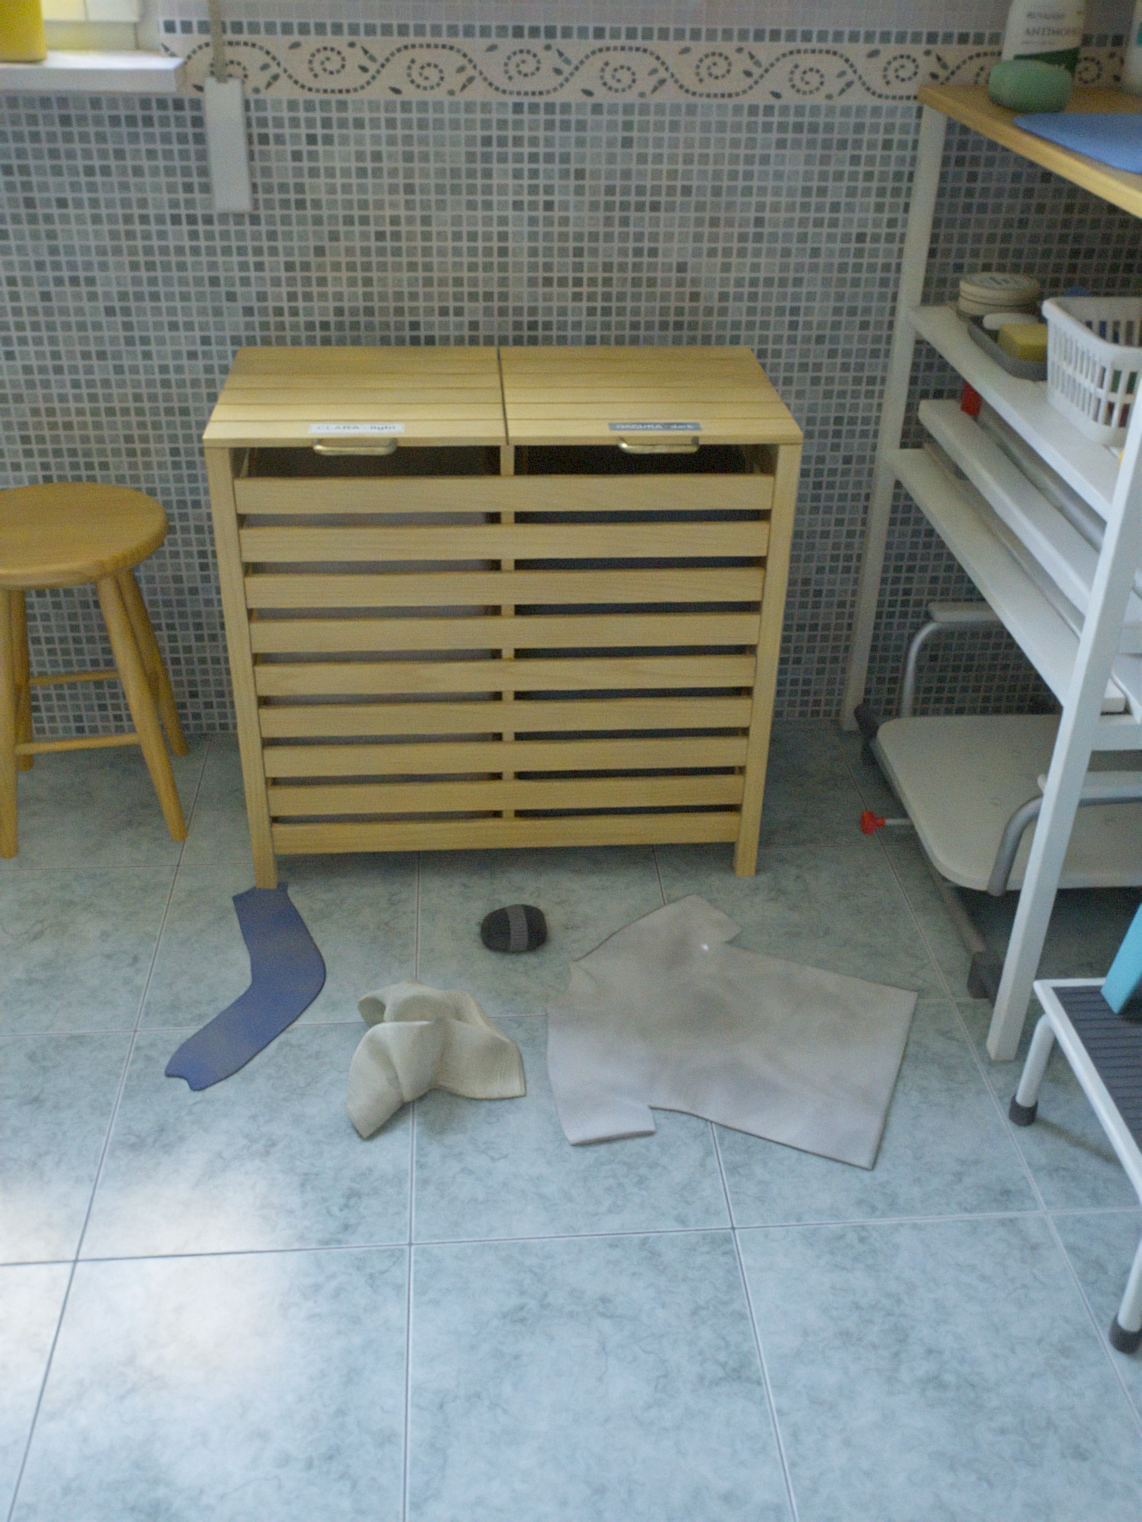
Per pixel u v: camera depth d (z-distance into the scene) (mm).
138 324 2000
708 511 1786
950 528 1889
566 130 1910
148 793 2201
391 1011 1694
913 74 1907
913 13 1868
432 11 1823
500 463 1718
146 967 1860
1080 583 1566
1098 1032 1504
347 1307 1433
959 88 1882
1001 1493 1284
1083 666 1464
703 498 1745
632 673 1867
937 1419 1343
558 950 1906
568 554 1771
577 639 1834
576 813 2012
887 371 2102
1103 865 1872
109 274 1962
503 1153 1607
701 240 1999
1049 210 2014
